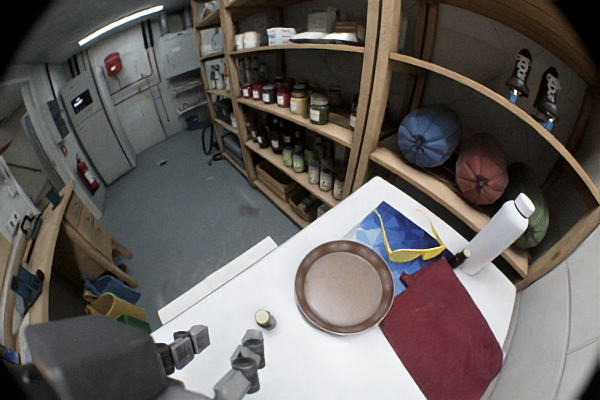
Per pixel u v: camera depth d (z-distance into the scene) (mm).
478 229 395
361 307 296
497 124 431
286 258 367
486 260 266
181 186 1824
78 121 1066
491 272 313
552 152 246
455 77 257
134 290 1055
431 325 261
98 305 691
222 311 295
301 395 207
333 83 974
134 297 978
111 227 1448
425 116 420
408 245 380
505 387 122
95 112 1231
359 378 221
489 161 329
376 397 195
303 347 260
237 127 1309
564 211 190
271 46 600
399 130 510
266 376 227
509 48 192
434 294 299
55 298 400
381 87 422
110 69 1161
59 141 741
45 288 199
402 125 492
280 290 325
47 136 545
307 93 972
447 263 333
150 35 1320
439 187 497
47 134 537
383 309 279
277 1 619
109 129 1533
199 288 327
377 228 411
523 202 172
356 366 235
